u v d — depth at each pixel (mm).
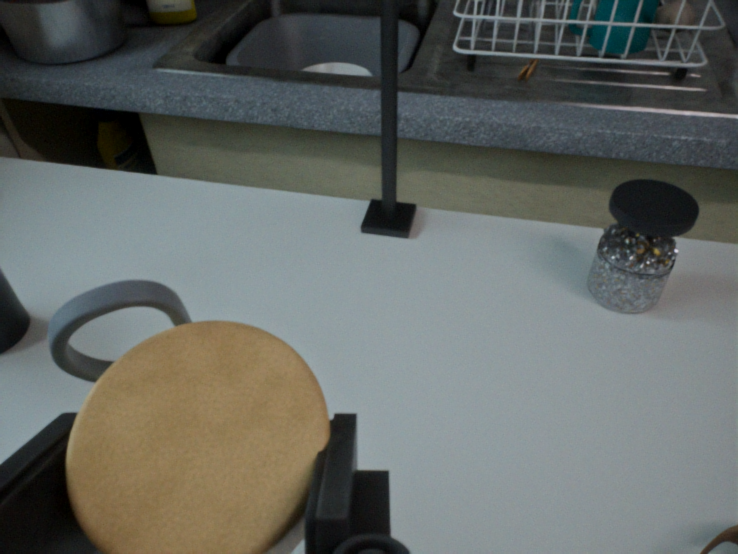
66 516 119
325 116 806
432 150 847
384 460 501
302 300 645
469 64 884
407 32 1075
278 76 859
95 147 1247
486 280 661
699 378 556
